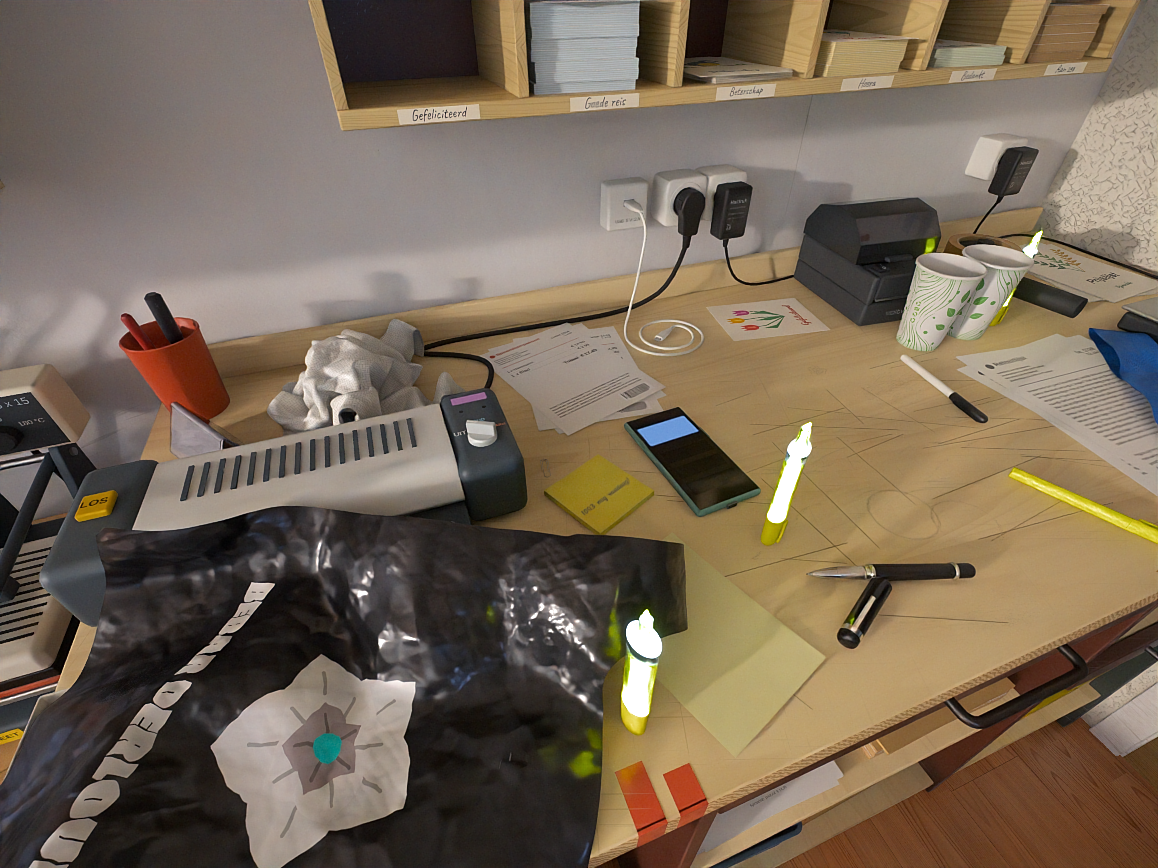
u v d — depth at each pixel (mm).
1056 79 896
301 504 429
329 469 454
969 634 415
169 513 417
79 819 277
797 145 801
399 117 458
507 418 623
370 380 576
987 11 664
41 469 594
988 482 539
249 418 626
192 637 383
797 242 911
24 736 346
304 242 649
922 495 526
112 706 332
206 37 513
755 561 468
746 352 730
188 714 327
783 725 365
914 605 434
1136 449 572
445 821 305
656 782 339
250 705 337
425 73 584
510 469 464
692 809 328
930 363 706
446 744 337
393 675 361
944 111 856
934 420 615
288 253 650
